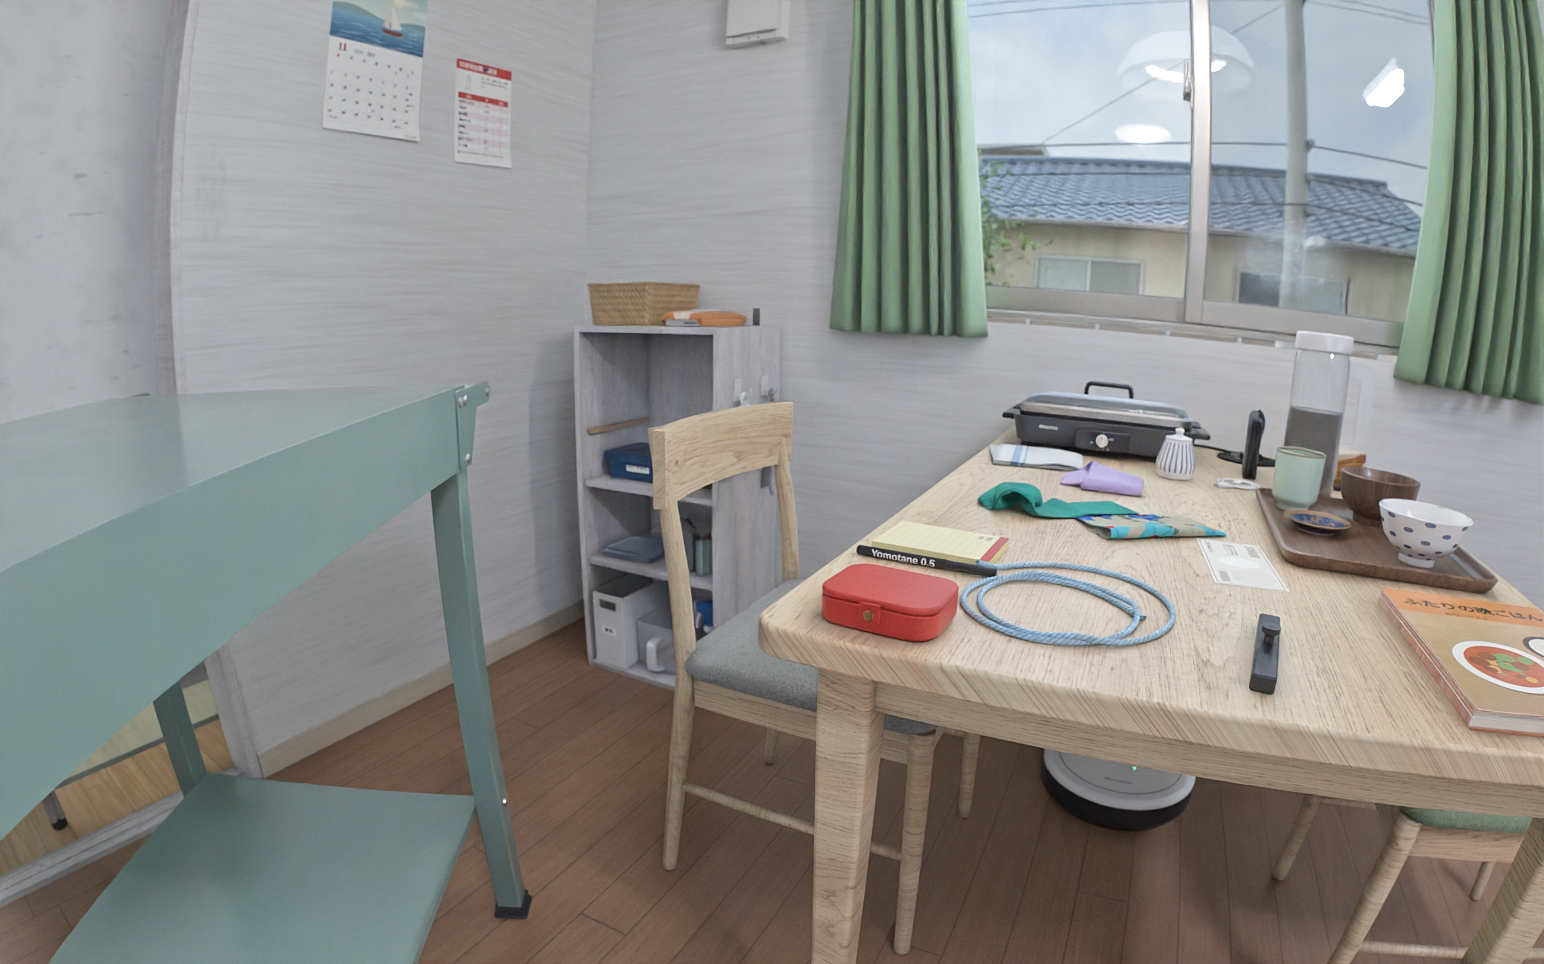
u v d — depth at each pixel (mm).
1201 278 1436
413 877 832
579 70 1859
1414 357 1190
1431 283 1131
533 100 1734
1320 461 882
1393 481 876
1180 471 1108
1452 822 638
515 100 1680
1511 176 1000
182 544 344
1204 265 1428
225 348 1137
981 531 809
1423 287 1155
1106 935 1027
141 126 981
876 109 1531
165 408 683
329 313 1336
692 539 1755
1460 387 1142
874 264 1622
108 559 279
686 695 1082
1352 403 1305
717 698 1064
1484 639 464
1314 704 423
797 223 1747
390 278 1460
